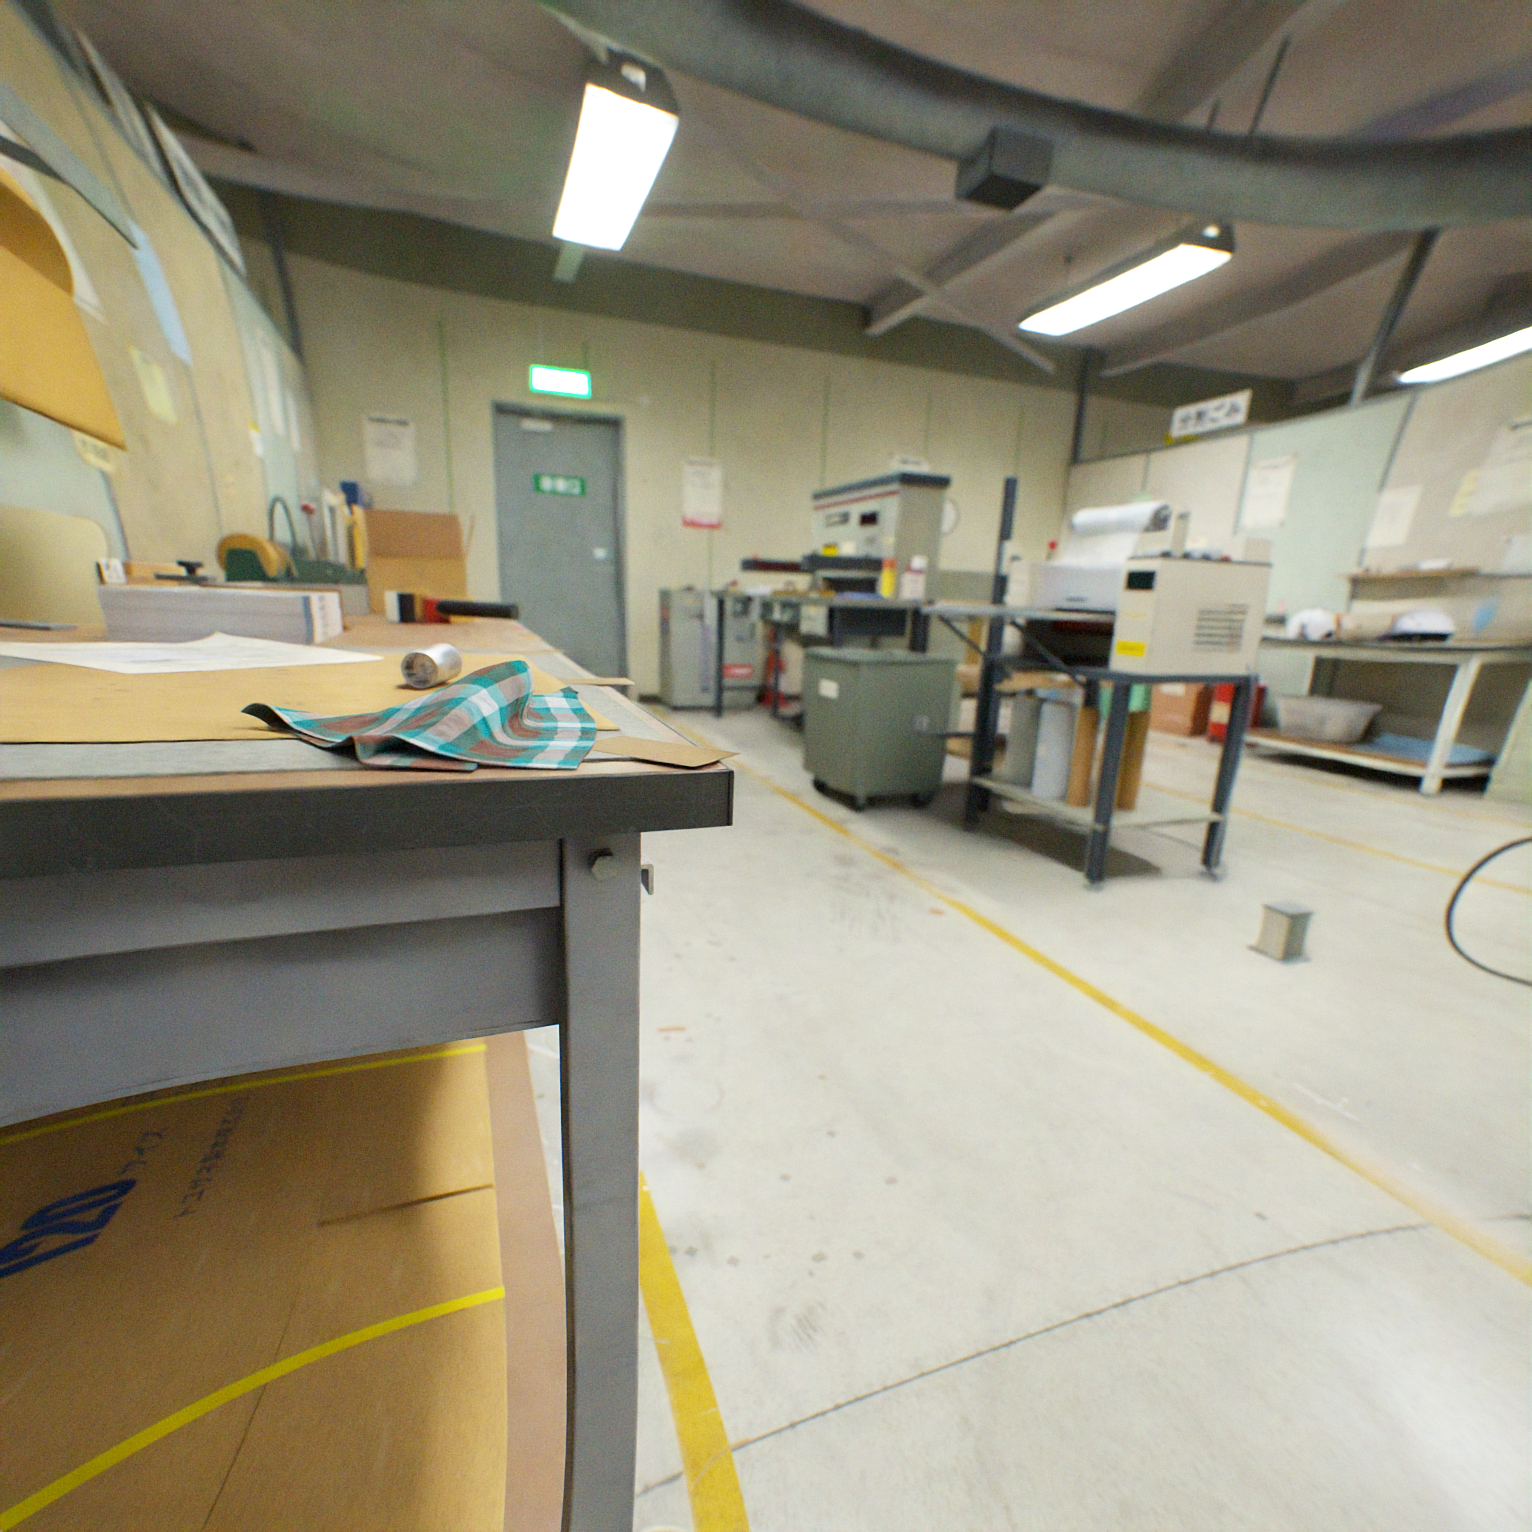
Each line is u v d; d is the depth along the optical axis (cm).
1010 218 461.8
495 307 525.5
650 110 320.9
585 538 591.3
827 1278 106.4
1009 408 676.8
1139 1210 120.6
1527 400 435.6
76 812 30.3
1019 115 302.7
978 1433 88.4
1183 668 243.1
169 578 118.2
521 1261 87.8
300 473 443.7
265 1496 62.1
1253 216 359.2
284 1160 90.5
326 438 509.9
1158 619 234.9
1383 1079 158.5
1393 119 384.9
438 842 35.2
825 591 393.8
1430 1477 94.6
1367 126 385.5
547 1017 46.6
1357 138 386.3
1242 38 348.0
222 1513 61.9
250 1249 79.4
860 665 312.0
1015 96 301.4
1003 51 346.4
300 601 93.4
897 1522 81.0
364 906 38.4
